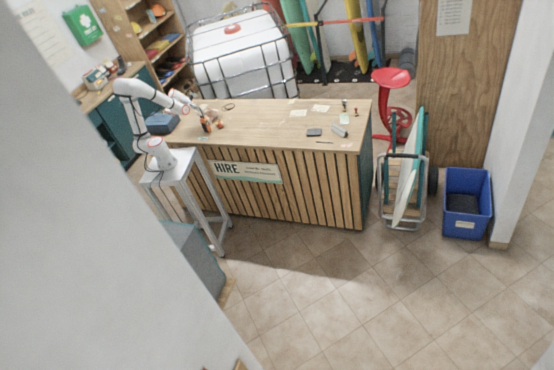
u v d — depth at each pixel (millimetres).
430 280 2530
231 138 2696
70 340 734
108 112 3901
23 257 632
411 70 4400
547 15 1704
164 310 1010
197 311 1169
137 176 4171
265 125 2731
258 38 3439
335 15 4821
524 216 2748
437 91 2781
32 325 657
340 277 2694
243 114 2915
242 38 3526
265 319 2570
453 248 2675
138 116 2378
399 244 2797
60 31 3749
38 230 653
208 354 1256
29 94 619
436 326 2296
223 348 1356
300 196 2855
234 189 3072
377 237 2887
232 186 3050
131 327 894
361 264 2738
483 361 2099
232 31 3633
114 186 810
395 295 2503
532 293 2322
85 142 730
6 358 619
